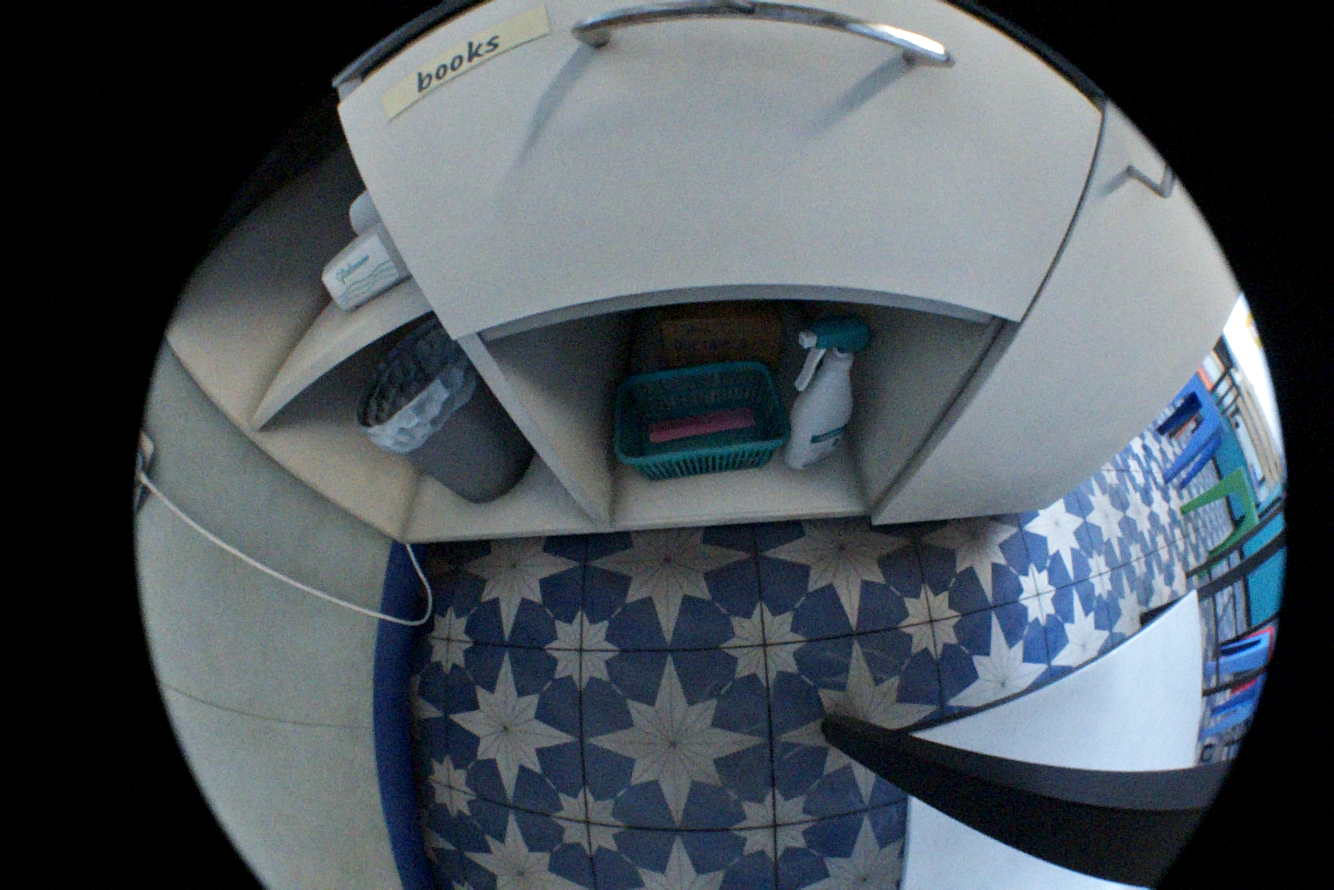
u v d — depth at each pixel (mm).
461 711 486
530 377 276
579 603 567
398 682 469
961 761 160
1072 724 229
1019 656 472
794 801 422
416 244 105
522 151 82
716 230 137
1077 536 553
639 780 446
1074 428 262
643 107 75
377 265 145
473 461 439
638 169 104
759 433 560
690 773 450
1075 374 191
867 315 404
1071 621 479
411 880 252
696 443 558
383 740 380
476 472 459
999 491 413
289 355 213
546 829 402
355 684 362
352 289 155
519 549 612
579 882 359
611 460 531
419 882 267
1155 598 440
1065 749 217
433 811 390
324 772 215
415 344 391
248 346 124
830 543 589
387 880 199
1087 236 78
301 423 269
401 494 521
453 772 434
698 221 132
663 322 523
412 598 559
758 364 513
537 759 457
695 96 72
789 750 458
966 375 243
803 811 413
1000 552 559
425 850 340
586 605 565
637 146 93
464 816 396
